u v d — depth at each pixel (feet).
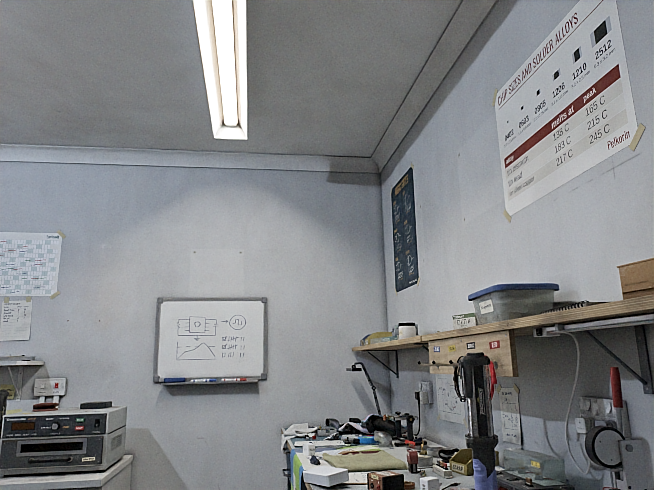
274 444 9.441
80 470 7.432
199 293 9.833
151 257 9.850
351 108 8.637
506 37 5.550
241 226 10.231
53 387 9.055
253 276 10.051
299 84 7.861
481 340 4.432
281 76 7.632
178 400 9.369
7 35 6.558
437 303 7.501
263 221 10.317
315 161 10.643
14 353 9.149
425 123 8.111
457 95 6.858
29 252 9.551
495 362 4.158
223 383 9.543
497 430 5.649
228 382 9.310
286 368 9.763
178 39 6.716
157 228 9.986
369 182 10.826
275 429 9.499
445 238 7.222
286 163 10.586
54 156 9.947
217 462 9.238
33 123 8.909
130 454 9.065
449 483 4.883
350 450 6.775
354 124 9.218
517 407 5.219
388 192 10.251
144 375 9.378
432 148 7.784
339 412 9.728
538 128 4.906
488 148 5.942
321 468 5.114
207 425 9.347
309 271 10.231
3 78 7.519
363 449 6.889
